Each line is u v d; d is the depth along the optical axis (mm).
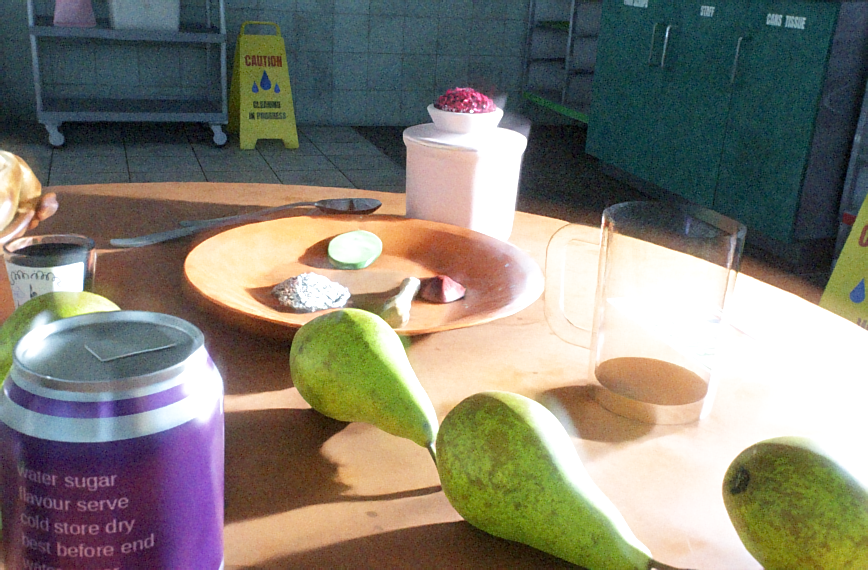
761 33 3358
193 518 299
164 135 4803
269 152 4586
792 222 3255
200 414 292
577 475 391
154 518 288
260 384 535
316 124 5294
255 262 699
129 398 277
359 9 5169
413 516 421
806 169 3207
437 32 5346
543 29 5487
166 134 4829
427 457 469
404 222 776
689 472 472
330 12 5126
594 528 380
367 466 458
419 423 452
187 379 290
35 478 279
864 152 3174
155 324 323
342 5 5134
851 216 3194
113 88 4909
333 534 406
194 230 773
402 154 4726
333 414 481
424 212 795
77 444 273
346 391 468
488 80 5532
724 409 540
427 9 5287
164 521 290
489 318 580
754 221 3430
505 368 574
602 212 3880
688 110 3777
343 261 712
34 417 276
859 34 3092
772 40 3306
